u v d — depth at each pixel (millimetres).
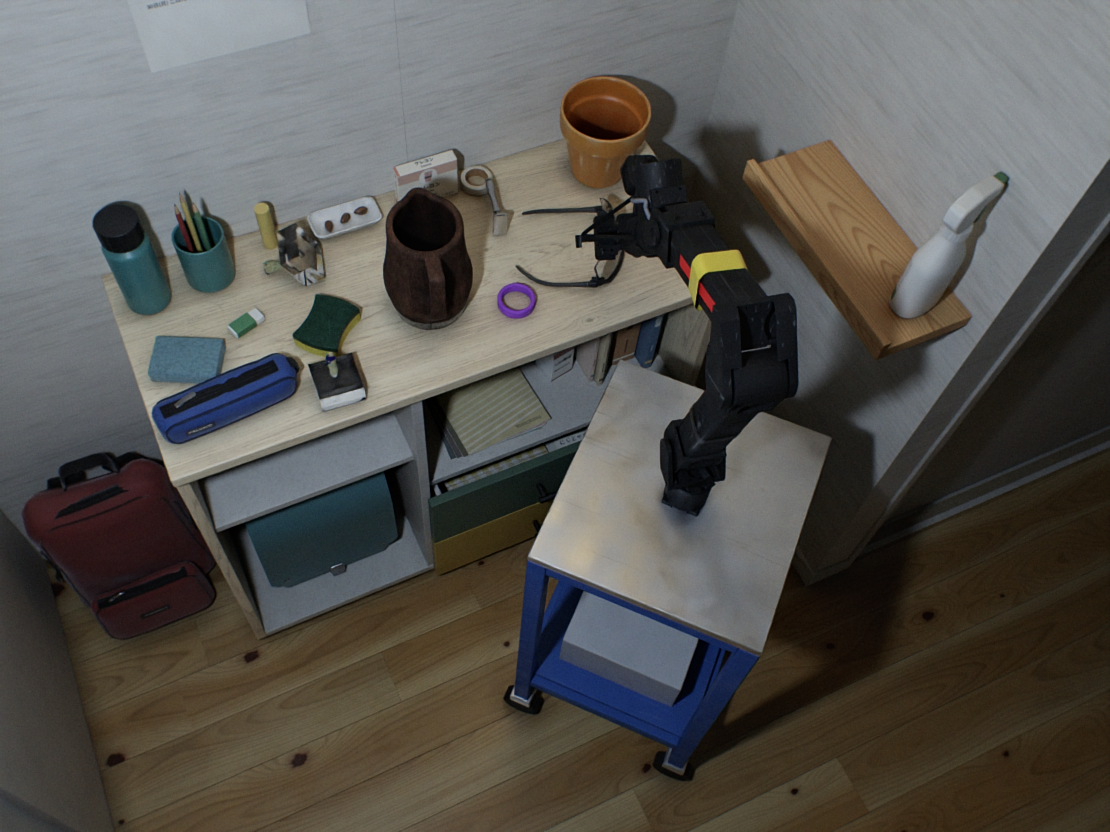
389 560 2140
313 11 1402
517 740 2042
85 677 2061
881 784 2040
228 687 2065
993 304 1430
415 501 1961
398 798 1978
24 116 1347
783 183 1580
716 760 2044
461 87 1619
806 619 2198
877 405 1762
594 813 1984
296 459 1757
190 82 1409
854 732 2087
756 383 1137
